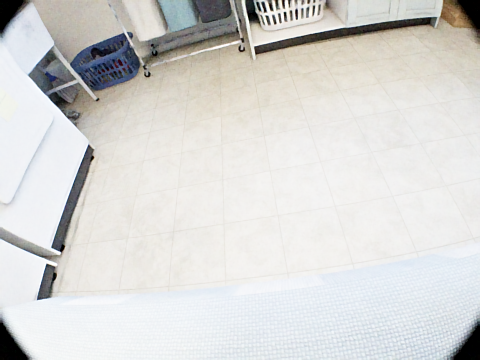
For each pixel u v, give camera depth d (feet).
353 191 3.176
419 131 3.456
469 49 4.275
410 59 4.420
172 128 4.754
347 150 3.559
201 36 6.645
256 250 3.025
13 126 2.947
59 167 3.784
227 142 4.201
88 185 4.393
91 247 3.593
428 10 4.493
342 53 4.955
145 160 4.409
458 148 3.146
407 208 2.877
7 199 2.721
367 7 4.560
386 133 3.572
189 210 3.582
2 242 2.610
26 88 3.202
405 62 4.398
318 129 3.910
